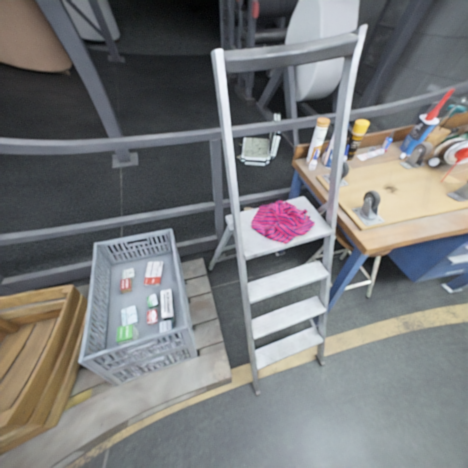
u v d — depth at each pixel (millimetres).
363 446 1336
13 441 1167
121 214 2326
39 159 2822
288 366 1518
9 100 3538
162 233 1443
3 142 1093
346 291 1864
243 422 1347
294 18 2983
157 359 1246
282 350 1366
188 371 1357
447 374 1565
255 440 1310
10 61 4021
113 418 1244
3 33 3889
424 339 1670
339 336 1646
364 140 1503
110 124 2541
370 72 3589
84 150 1158
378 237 1068
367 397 1447
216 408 1379
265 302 1782
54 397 1202
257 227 1044
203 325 1540
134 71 4730
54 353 1185
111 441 1318
